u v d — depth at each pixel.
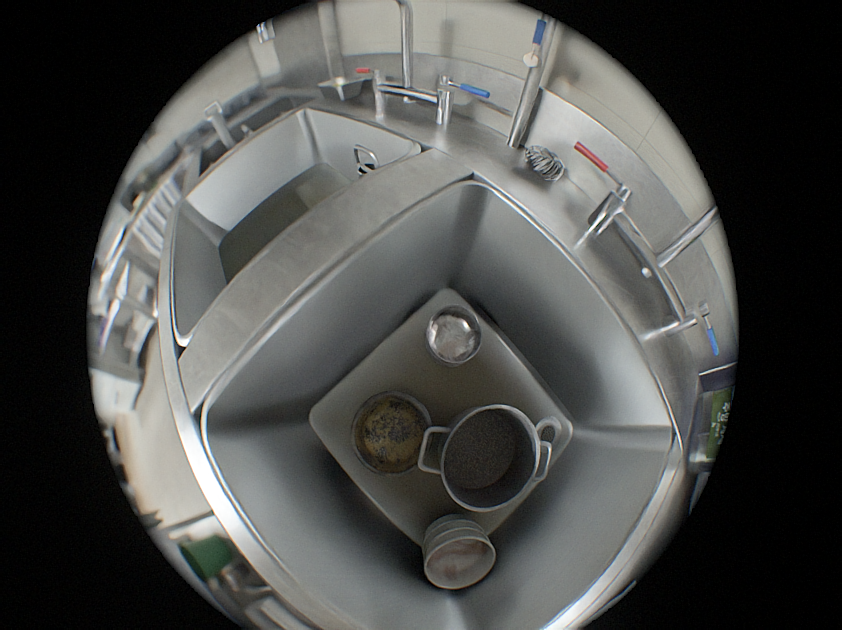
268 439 0.244
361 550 0.206
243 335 0.170
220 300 0.184
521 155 0.255
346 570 0.153
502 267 0.308
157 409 0.860
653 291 0.189
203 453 0.133
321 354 0.283
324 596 0.098
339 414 0.411
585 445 0.320
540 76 0.128
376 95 0.303
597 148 0.165
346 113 0.308
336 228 0.202
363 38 0.224
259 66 0.486
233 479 0.138
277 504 0.167
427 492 0.366
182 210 0.277
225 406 0.173
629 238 0.167
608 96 0.091
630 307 0.180
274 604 0.373
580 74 0.095
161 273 0.204
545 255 0.224
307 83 0.433
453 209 0.253
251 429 0.220
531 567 0.178
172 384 0.151
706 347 0.118
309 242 0.198
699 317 0.125
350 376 0.434
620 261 0.200
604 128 0.131
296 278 0.186
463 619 0.141
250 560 0.100
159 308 0.182
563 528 0.203
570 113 0.156
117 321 0.639
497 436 0.394
